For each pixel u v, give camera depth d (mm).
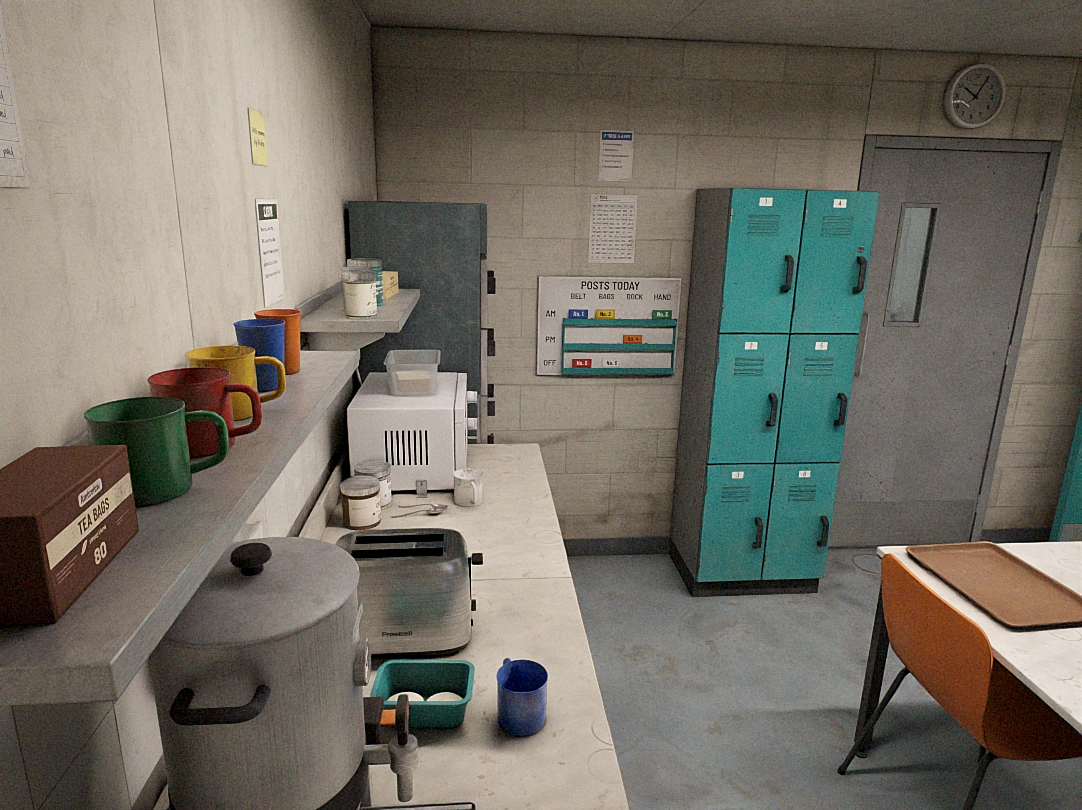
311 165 1827
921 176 3214
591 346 3244
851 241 2797
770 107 3066
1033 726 1831
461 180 3031
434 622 1289
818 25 2679
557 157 3041
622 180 3091
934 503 3689
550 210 3099
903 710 2526
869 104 3102
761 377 2919
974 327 3440
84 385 770
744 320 2845
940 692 1838
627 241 3166
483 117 2970
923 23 2616
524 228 3110
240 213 1279
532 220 3104
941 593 1895
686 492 3305
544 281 3170
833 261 2812
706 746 2337
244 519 688
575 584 3309
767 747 2339
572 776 1047
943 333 3434
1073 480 3375
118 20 847
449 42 2880
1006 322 3449
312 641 694
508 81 2941
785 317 2857
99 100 803
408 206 2245
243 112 1298
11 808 637
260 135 1390
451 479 2028
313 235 1846
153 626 495
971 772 2254
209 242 1131
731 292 2808
